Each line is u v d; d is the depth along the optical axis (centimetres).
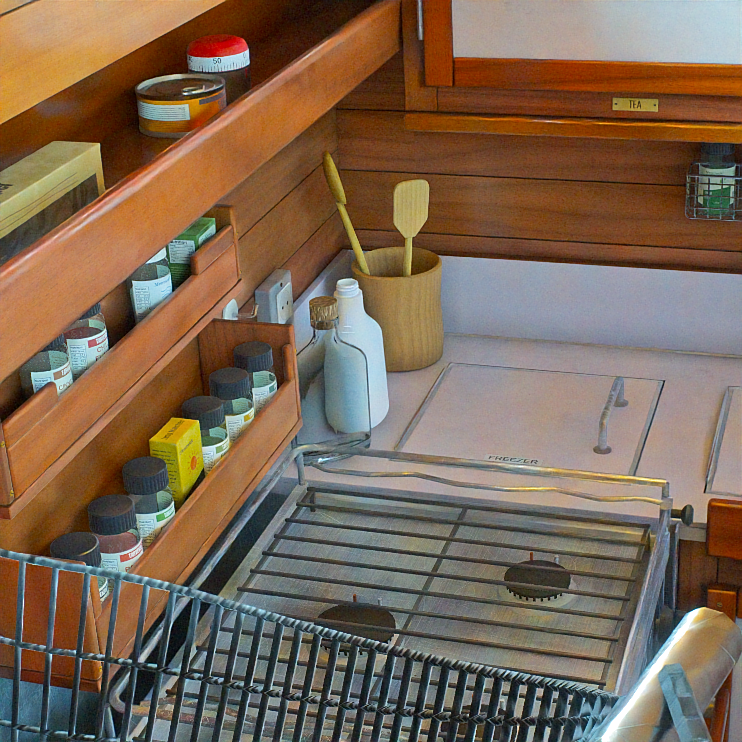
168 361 152.0
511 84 180.6
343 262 218.0
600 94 180.0
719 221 203.9
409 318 207.0
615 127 179.9
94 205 115.4
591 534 170.6
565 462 185.0
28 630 130.0
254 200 187.7
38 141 136.4
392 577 166.3
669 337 211.5
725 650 17.8
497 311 217.7
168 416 167.1
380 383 193.5
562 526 171.3
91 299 114.5
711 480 179.2
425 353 209.9
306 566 169.2
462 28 180.0
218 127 134.7
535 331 217.2
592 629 155.6
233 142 137.9
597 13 174.6
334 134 214.1
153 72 157.2
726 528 168.1
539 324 216.6
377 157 214.8
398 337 207.9
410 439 192.4
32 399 127.5
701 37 172.2
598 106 180.7
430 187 214.3
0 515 125.4
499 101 184.1
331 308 179.7
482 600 155.3
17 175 123.3
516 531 173.4
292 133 151.9
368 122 213.0
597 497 165.3
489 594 162.3
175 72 162.2
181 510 144.9
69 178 126.3
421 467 185.7
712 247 205.7
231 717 145.5
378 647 21.5
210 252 159.7
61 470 144.9
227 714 134.9
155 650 169.7
